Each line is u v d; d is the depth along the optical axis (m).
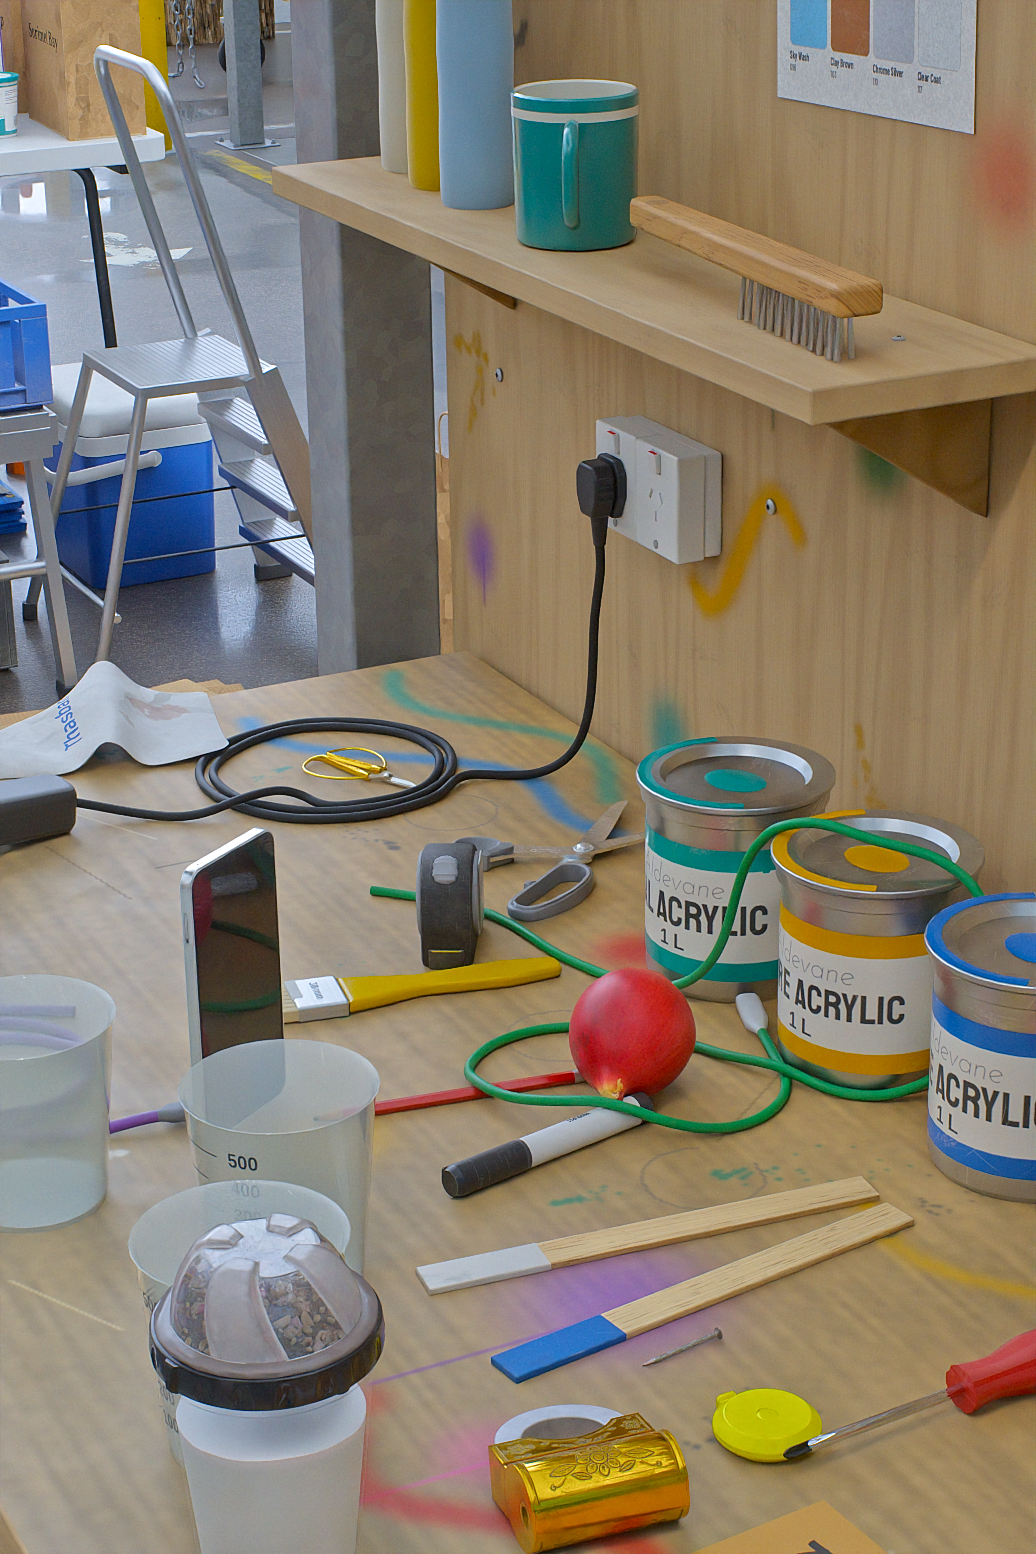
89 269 8.009
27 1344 1.444
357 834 2.030
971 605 1.735
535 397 2.209
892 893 1.611
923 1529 1.295
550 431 2.196
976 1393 1.364
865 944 1.630
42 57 5.665
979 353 1.612
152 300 7.645
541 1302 1.472
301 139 2.318
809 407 1.551
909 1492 1.321
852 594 1.853
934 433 1.665
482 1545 1.290
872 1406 1.383
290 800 2.089
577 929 1.880
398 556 2.405
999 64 1.616
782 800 1.736
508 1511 1.299
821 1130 1.631
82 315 7.499
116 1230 1.543
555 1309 1.466
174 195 8.975
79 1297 1.483
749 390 1.603
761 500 1.933
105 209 8.788
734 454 1.955
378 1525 1.304
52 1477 1.342
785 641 1.939
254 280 7.848
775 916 1.760
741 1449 1.339
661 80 1.953
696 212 1.763
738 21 1.852
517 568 2.292
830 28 1.757
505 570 2.312
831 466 1.848
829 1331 1.443
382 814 2.052
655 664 2.111
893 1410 1.353
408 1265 1.506
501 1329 1.450
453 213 1.997
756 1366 1.416
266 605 5.328
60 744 2.184
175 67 11.402
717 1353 1.427
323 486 2.409
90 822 2.057
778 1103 1.649
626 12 1.979
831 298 1.580
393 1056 1.721
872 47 1.721
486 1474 1.338
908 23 1.684
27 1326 1.459
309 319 2.371
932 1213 1.546
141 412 4.884
